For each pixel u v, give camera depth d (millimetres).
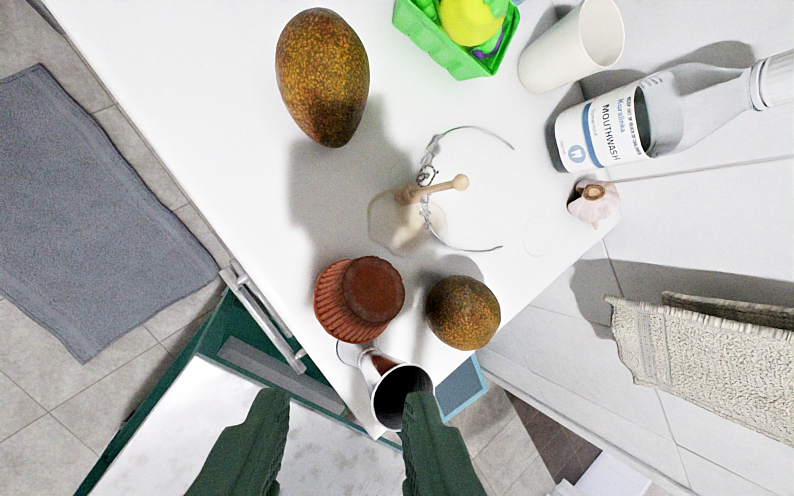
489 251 381
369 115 315
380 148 322
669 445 706
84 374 909
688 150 376
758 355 356
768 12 276
